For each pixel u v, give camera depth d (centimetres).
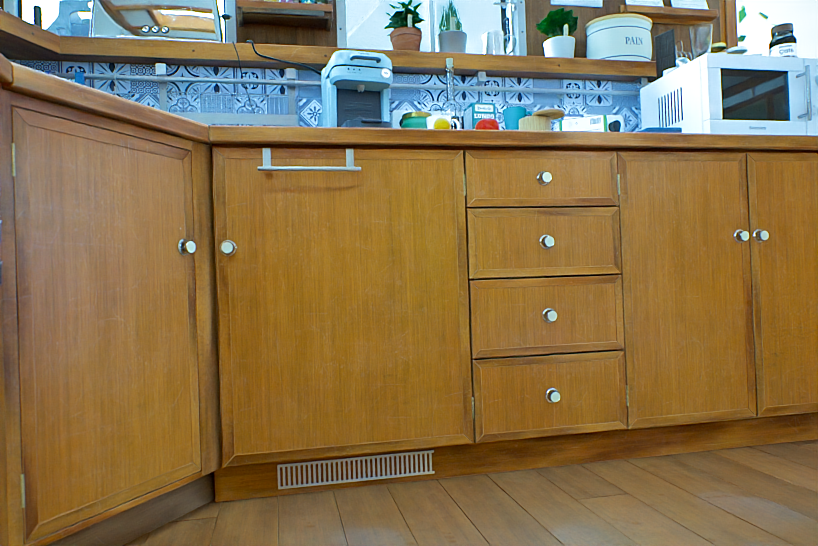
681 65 189.6
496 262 156.0
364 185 149.4
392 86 192.9
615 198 163.0
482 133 153.1
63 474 106.2
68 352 108.0
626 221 163.6
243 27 205.0
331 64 160.5
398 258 150.8
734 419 171.5
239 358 142.6
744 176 171.3
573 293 160.2
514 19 227.5
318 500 144.4
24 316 100.8
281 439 144.2
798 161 175.1
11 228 99.3
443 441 152.1
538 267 158.3
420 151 152.3
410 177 151.8
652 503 135.0
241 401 142.5
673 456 168.9
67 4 214.3
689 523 123.6
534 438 162.4
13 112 100.3
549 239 156.8
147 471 123.1
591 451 165.7
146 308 124.4
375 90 169.3
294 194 145.9
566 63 202.8
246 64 185.5
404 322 150.8
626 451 167.8
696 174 168.3
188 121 133.8
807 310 174.9
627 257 163.4
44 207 104.9
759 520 123.8
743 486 143.6
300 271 145.8
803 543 112.8
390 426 149.6
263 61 182.7
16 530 98.2
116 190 118.7
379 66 161.7
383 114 168.5
